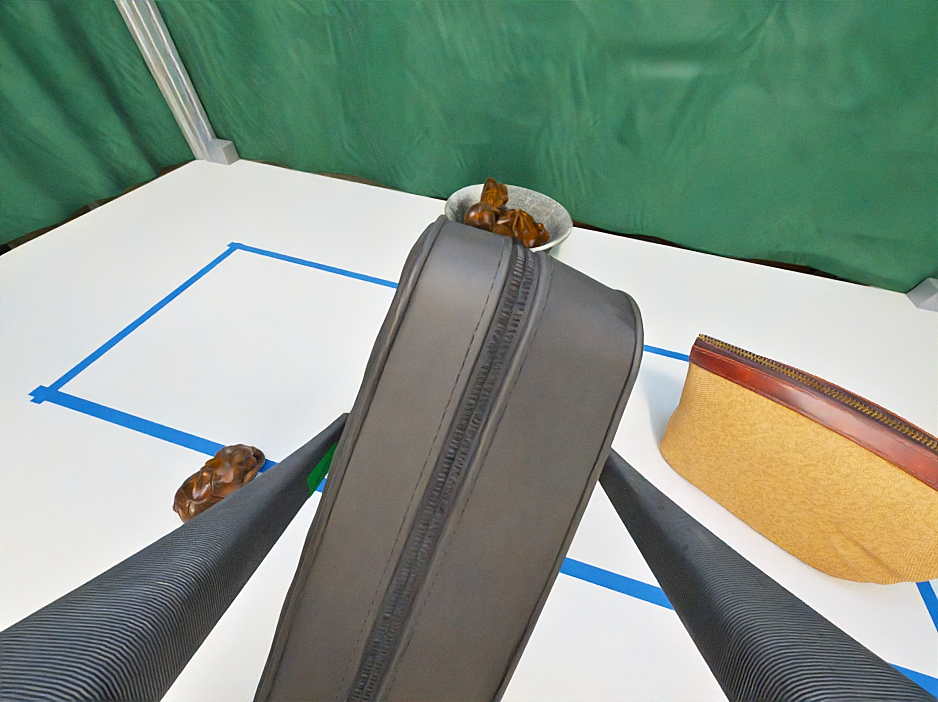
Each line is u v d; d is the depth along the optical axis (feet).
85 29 1.776
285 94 2.044
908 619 0.930
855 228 1.798
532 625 0.319
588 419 0.284
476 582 0.301
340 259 1.779
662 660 0.844
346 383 1.299
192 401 1.212
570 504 0.301
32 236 3.228
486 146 2.011
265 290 1.596
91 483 1.021
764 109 1.530
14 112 1.622
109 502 0.992
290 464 0.255
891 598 0.959
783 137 1.566
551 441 0.282
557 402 0.274
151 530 0.953
